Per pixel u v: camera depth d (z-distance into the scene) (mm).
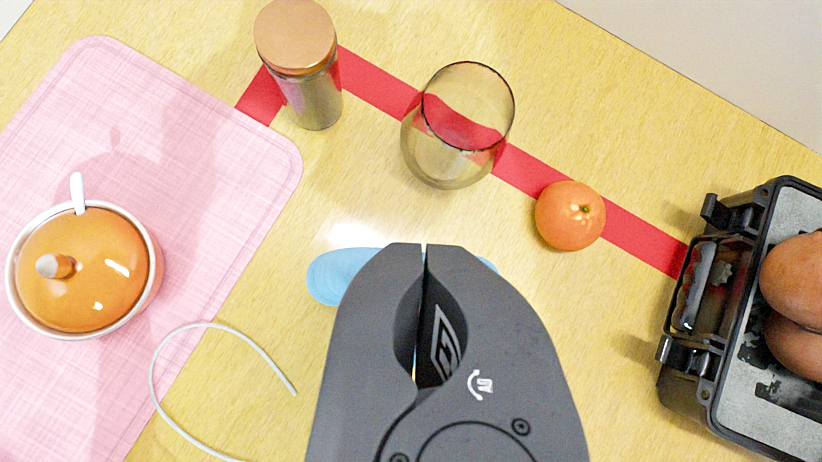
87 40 372
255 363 353
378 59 396
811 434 319
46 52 372
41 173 355
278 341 356
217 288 354
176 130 368
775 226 338
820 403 353
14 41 371
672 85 418
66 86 365
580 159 400
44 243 293
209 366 350
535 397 105
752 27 343
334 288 255
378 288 138
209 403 346
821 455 317
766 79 378
